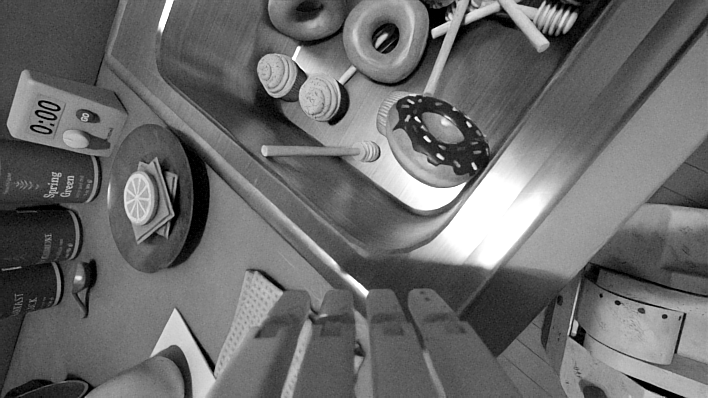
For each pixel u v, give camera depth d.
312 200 0.200
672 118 0.115
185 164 0.232
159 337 0.276
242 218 0.226
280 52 0.385
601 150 0.124
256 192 0.215
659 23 0.115
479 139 0.210
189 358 0.247
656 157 0.118
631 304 0.517
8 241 0.293
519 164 0.138
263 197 0.212
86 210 0.345
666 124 0.116
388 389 0.059
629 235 0.554
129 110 0.302
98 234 0.332
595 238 0.126
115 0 0.307
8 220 0.298
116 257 0.313
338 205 0.220
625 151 0.122
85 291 0.346
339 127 0.370
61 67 0.306
